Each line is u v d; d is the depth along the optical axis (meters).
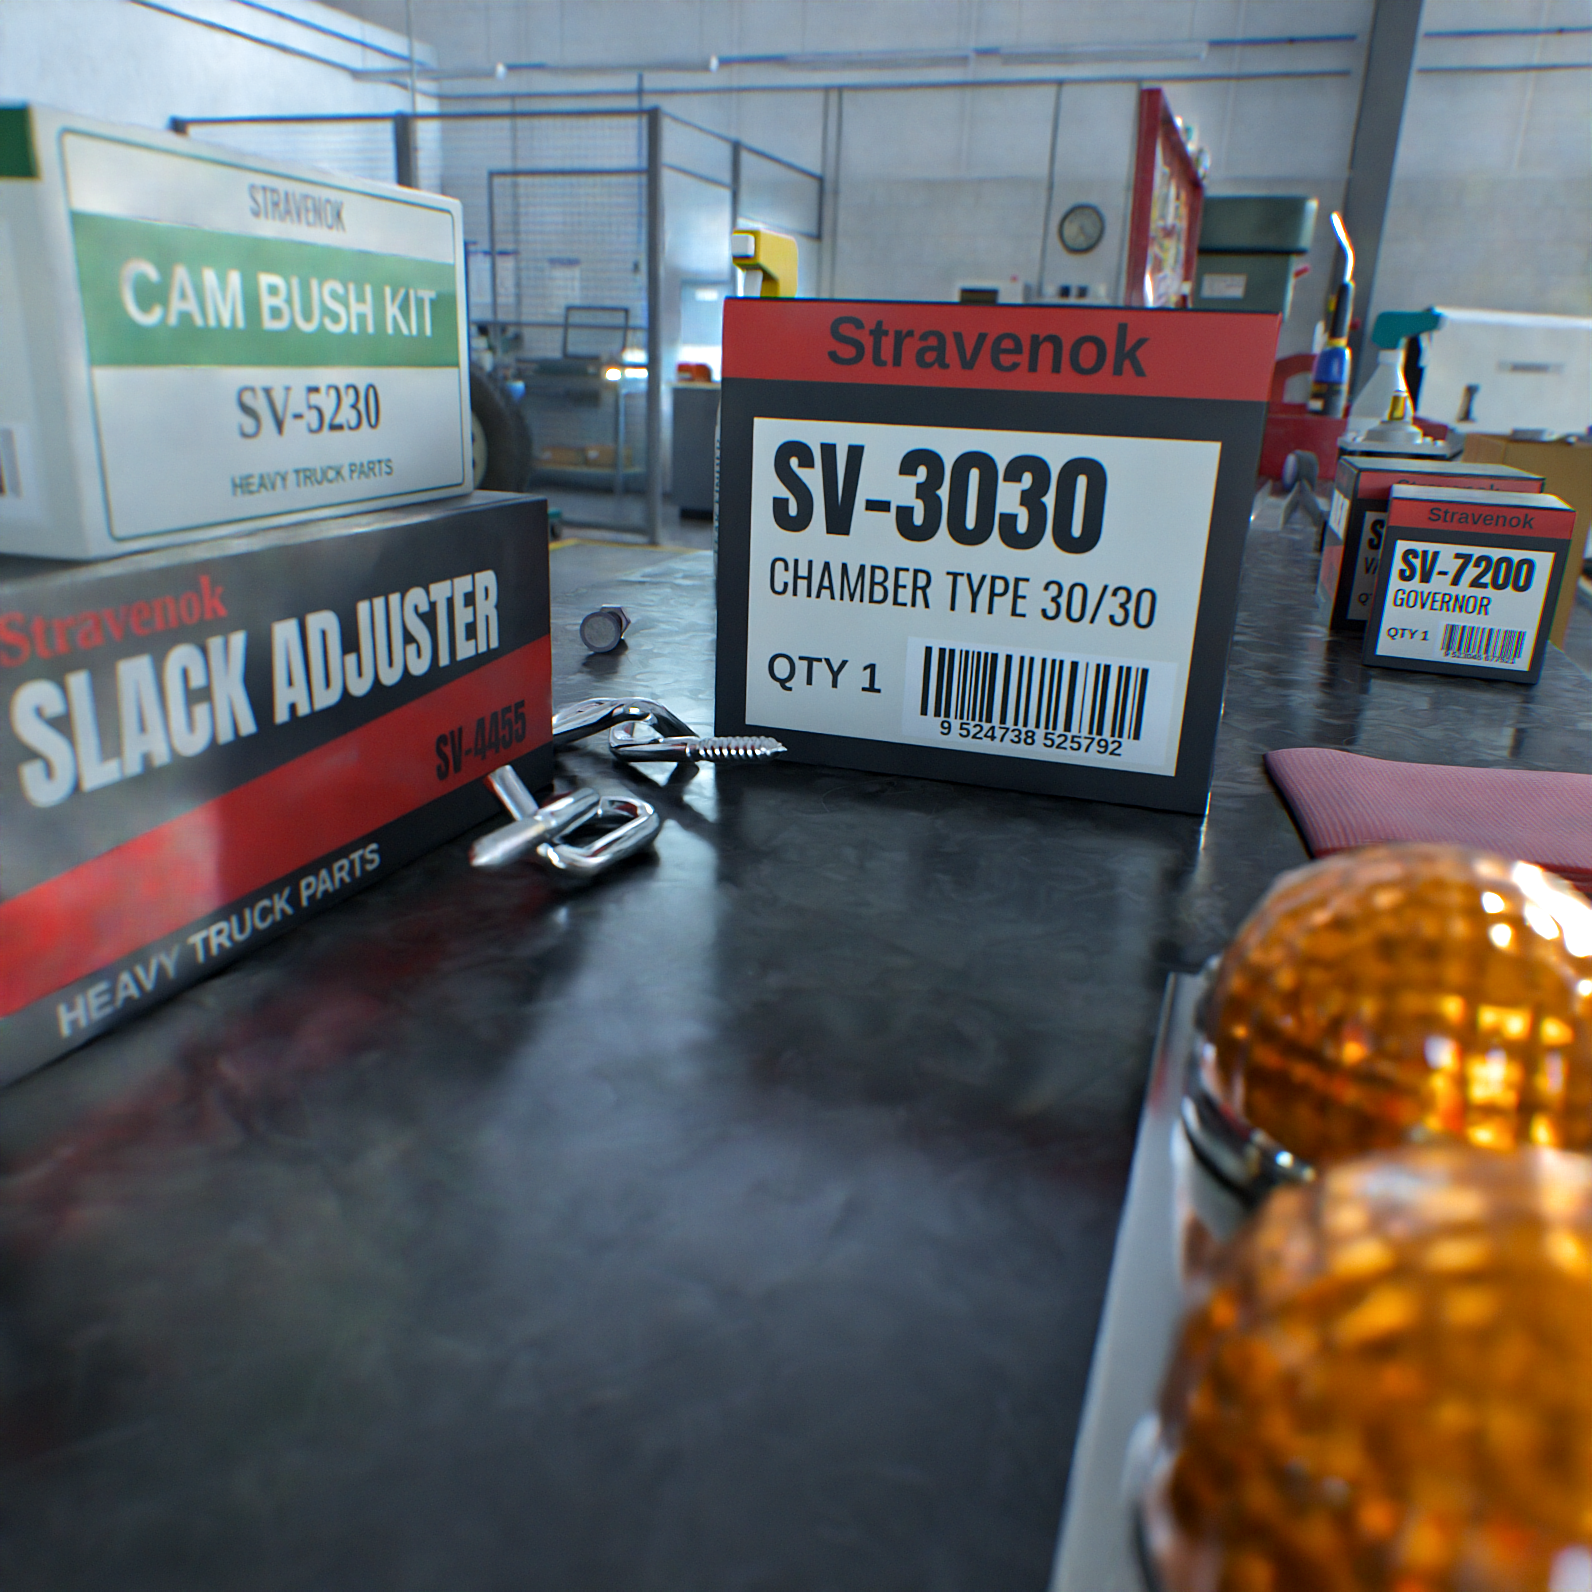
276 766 0.431
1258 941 0.282
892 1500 0.235
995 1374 0.265
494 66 9.128
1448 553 0.882
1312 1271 0.164
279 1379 0.257
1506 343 7.200
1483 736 0.753
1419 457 1.372
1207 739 0.589
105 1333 0.267
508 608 0.552
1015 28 9.344
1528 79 8.444
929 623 0.612
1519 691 0.865
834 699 0.638
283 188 0.424
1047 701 0.606
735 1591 0.217
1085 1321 0.281
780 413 0.604
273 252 0.423
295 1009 0.398
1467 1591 0.138
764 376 0.601
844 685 0.634
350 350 0.469
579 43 10.409
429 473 0.529
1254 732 0.743
